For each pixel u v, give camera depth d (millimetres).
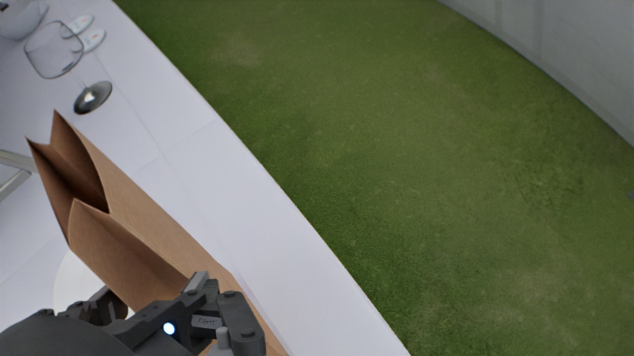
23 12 751
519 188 1236
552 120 1268
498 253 1202
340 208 1364
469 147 1314
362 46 1548
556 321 1110
